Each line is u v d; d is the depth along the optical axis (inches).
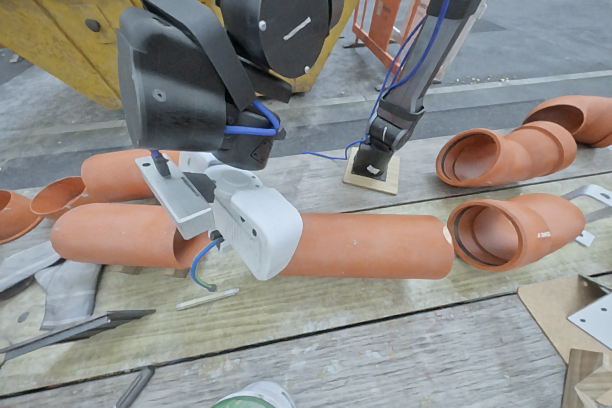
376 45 95.65
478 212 15.05
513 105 80.49
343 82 93.39
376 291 13.60
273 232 6.07
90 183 13.82
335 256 10.31
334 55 111.74
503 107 79.74
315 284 13.91
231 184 7.40
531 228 10.78
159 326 12.58
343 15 63.63
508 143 15.06
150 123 3.94
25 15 52.42
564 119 22.98
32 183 59.31
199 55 4.01
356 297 13.40
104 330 12.25
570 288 13.44
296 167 20.47
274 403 7.75
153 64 3.66
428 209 17.35
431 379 10.99
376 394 10.67
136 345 12.03
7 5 50.49
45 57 60.23
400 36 104.47
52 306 12.82
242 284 13.96
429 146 22.09
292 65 5.08
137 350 11.88
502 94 85.49
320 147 67.08
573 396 10.14
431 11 9.92
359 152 17.45
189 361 11.62
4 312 13.13
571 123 22.76
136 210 11.82
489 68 100.05
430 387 10.80
